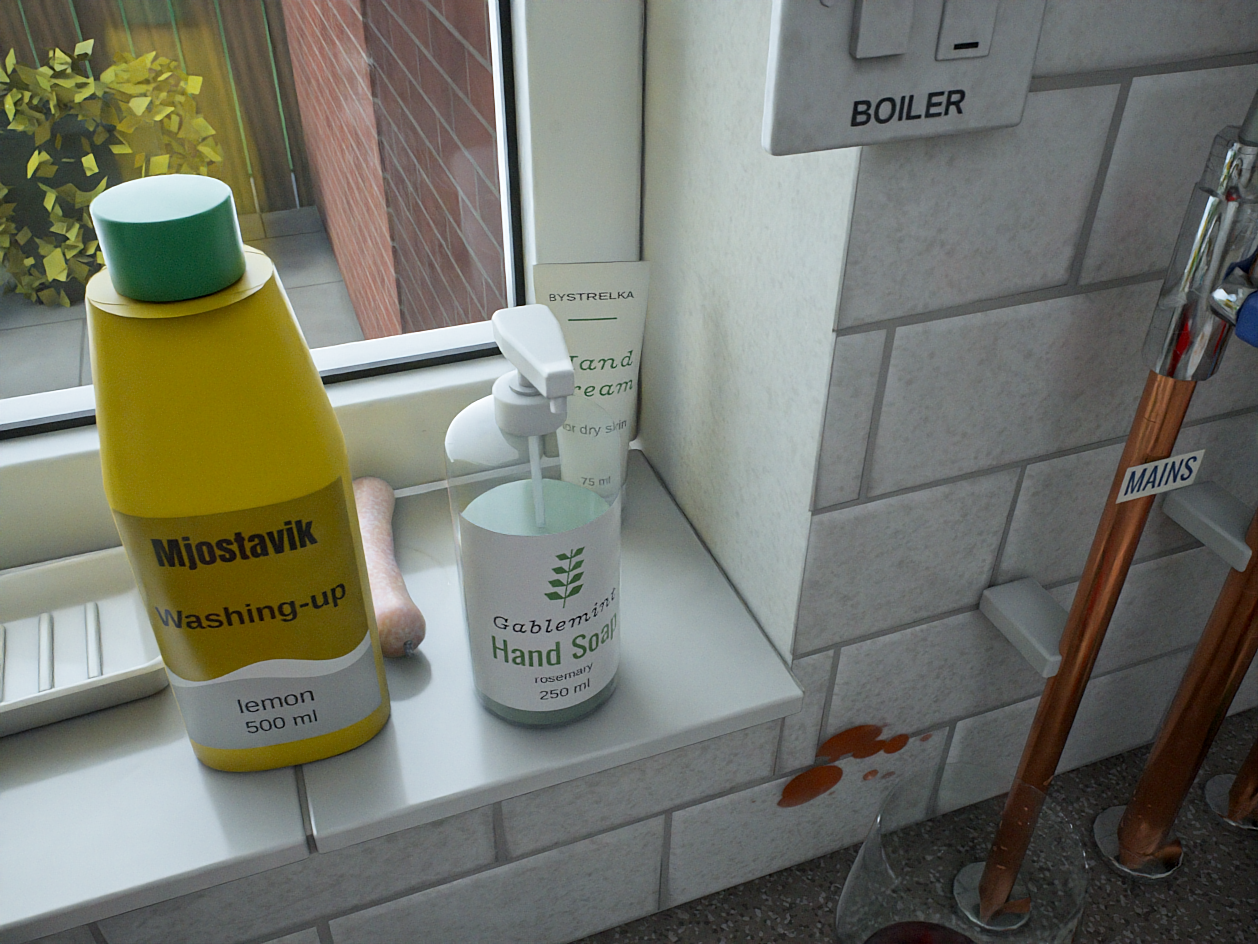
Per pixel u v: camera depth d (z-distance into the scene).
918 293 0.366
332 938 0.448
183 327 0.305
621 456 0.504
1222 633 0.465
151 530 0.336
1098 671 0.548
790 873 0.546
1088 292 0.397
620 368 0.481
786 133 0.300
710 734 0.433
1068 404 0.426
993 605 0.460
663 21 0.448
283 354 0.322
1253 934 0.522
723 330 0.451
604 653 0.415
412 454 0.538
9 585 0.462
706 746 0.464
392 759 0.411
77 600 0.471
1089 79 0.344
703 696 0.439
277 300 0.318
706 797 0.488
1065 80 0.341
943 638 0.483
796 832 0.530
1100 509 0.471
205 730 0.390
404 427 0.527
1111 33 0.336
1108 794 0.588
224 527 0.338
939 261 0.362
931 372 0.389
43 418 0.490
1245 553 0.442
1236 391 0.460
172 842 0.380
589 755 0.414
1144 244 0.391
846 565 0.431
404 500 0.544
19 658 0.444
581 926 0.507
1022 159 0.351
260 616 0.362
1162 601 0.533
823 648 0.459
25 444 0.482
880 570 0.440
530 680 0.405
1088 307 0.400
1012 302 0.386
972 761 0.552
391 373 0.536
